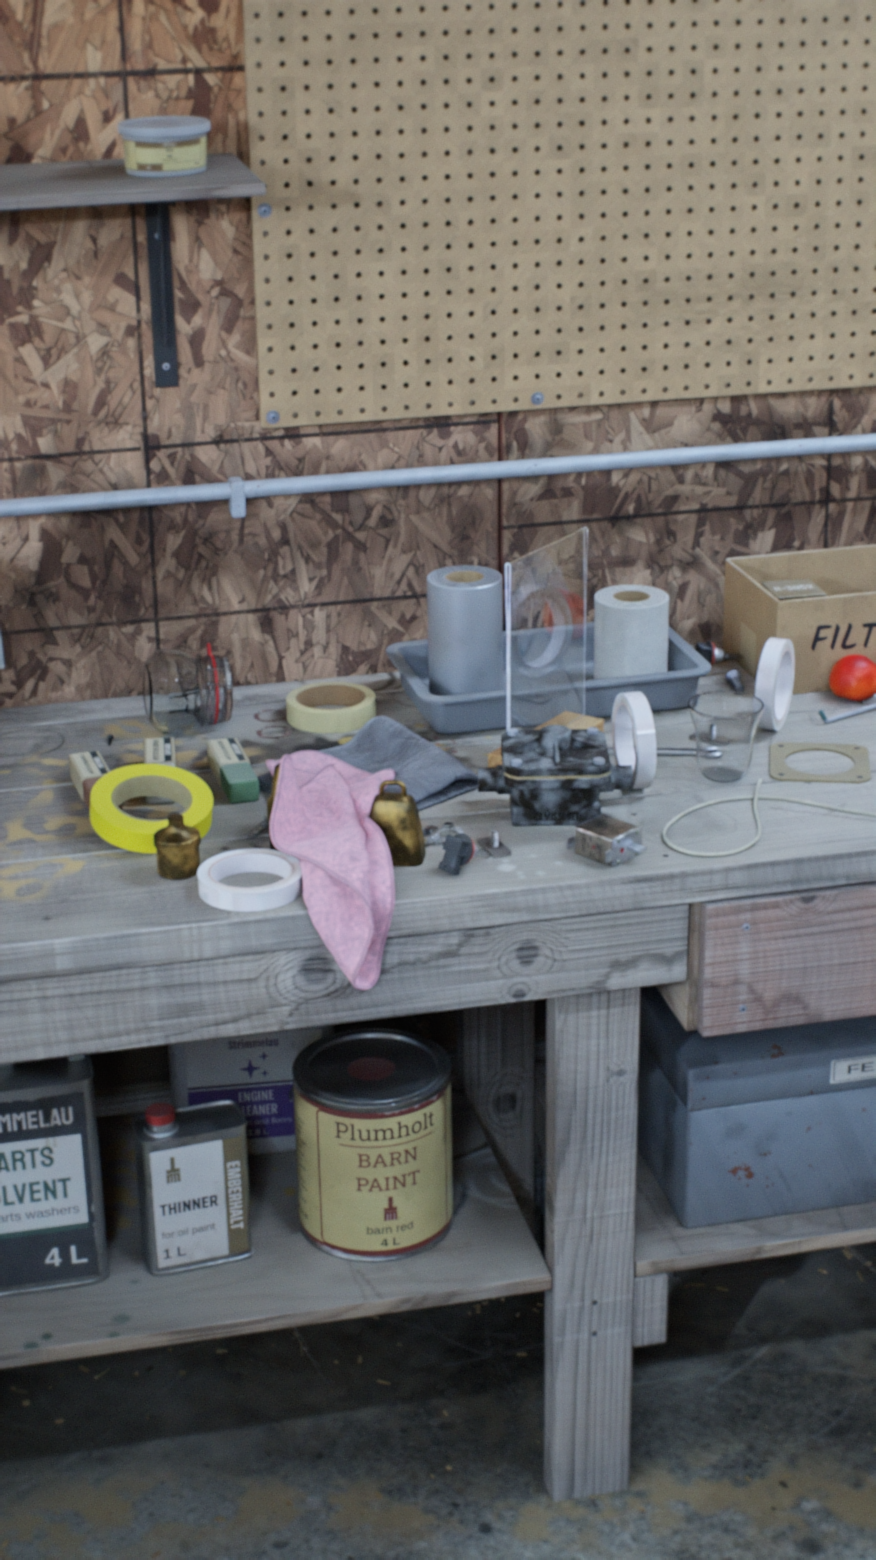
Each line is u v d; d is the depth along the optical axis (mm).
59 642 2755
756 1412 2796
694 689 2718
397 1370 2882
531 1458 2727
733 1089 2558
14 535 2696
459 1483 2689
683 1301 3003
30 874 2346
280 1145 2761
